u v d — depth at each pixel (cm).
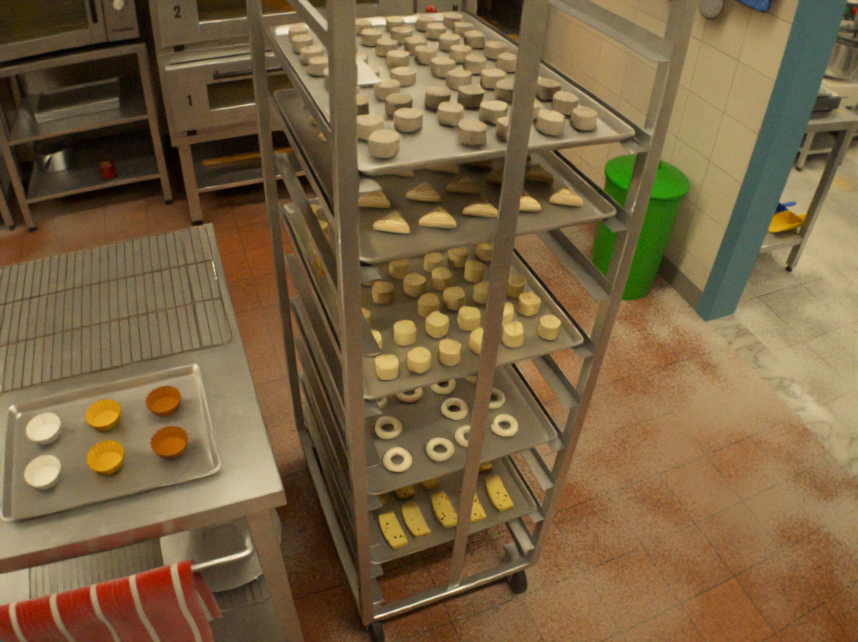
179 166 337.8
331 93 67.8
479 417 113.7
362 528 120.9
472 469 123.6
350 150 71.7
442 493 150.0
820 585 173.1
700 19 225.2
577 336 115.5
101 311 122.2
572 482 200.4
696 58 232.7
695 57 233.0
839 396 232.3
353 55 64.9
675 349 248.4
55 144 306.7
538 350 114.1
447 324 114.3
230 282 266.0
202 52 245.4
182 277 131.2
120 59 309.3
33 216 298.2
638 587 173.8
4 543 83.6
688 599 170.9
